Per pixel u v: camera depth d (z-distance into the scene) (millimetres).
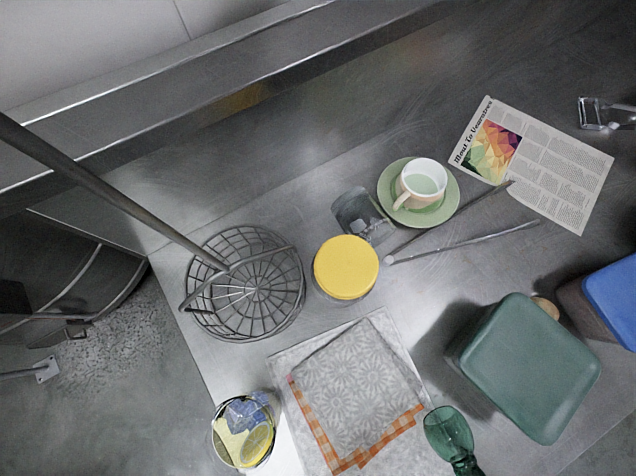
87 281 907
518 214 579
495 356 409
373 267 380
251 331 498
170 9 265
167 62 267
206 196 473
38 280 762
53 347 1182
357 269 378
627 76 686
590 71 687
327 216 566
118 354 1182
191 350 490
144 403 1135
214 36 277
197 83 261
